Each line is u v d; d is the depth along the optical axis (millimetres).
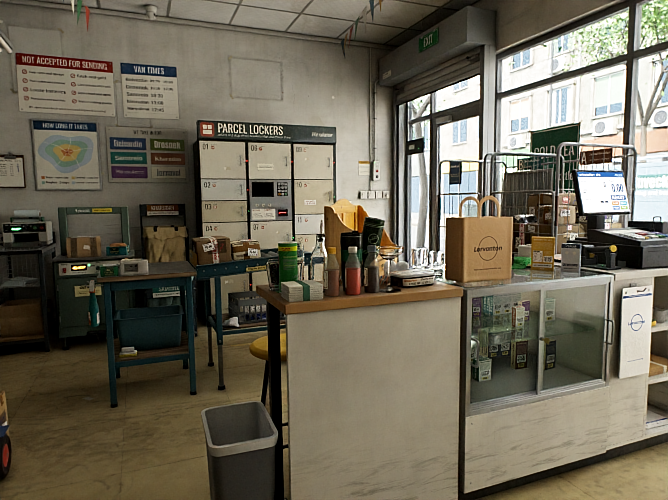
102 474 2168
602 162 3308
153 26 4738
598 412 2083
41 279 3929
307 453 1582
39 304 3977
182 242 4659
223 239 3168
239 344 4133
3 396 2360
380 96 5736
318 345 1562
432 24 5052
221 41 4993
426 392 1741
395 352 1676
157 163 4851
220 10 4616
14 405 2930
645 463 2204
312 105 5427
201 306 4965
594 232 2352
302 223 4972
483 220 1873
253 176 4735
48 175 4507
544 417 1963
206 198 4584
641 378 2198
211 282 4673
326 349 1574
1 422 2277
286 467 2207
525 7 3953
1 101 4324
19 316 3952
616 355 2120
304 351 1545
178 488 2054
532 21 3892
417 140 5579
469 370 1797
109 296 2816
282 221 4887
